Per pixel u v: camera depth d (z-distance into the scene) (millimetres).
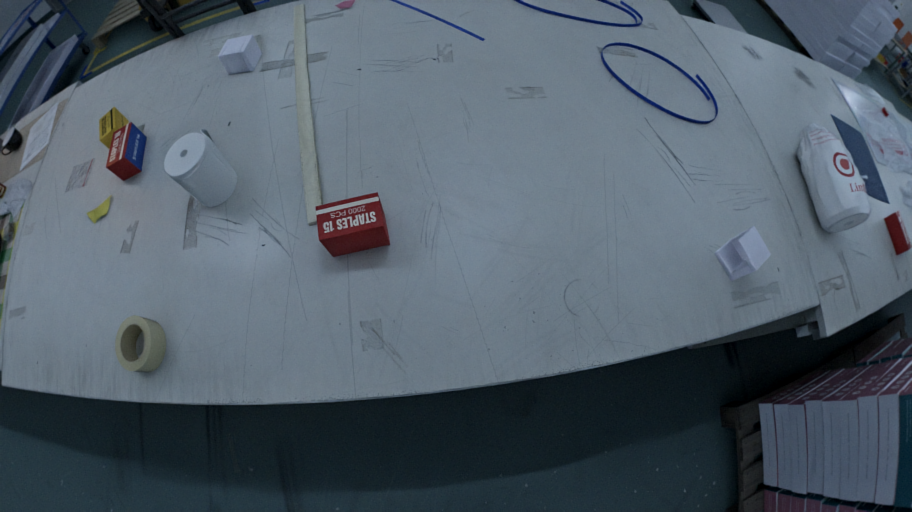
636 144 728
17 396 1160
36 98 1538
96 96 838
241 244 658
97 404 1199
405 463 1184
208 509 1098
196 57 845
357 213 581
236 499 1120
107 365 579
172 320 612
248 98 775
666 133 742
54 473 1055
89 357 582
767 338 1289
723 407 1182
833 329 590
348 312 619
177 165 562
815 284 628
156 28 1932
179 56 855
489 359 595
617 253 650
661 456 1165
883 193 731
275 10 896
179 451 1165
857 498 486
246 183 699
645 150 724
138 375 576
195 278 638
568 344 601
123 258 652
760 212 684
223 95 784
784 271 638
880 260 648
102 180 721
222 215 678
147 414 1203
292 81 787
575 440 1200
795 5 1825
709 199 690
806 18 1774
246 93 781
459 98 759
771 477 940
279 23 870
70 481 1057
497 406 1244
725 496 1086
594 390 1254
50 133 806
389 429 1220
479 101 757
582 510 1117
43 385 552
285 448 1191
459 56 803
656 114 759
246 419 1219
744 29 2052
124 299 623
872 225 687
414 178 696
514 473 1170
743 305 616
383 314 618
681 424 1199
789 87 852
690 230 666
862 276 632
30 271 644
